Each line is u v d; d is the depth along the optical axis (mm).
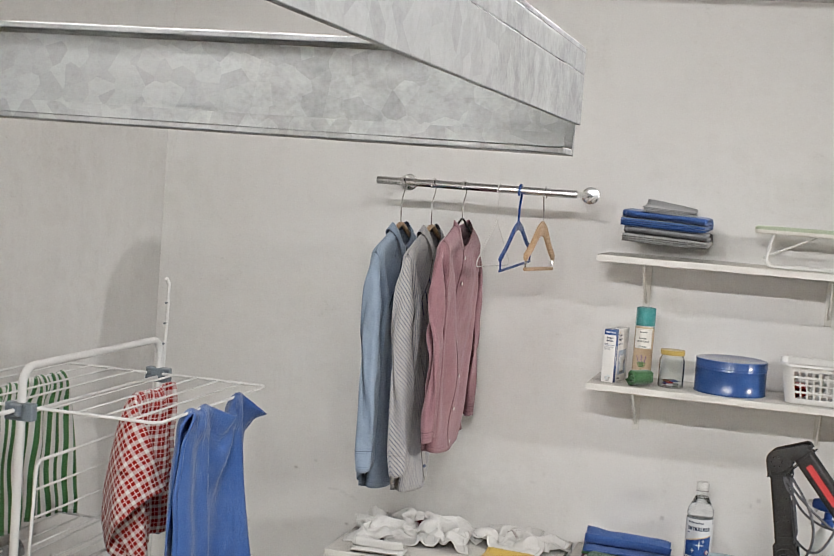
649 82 3837
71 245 3745
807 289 3749
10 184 3427
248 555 3223
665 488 3885
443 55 483
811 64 3715
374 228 4081
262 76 844
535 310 3960
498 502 4021
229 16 4173
